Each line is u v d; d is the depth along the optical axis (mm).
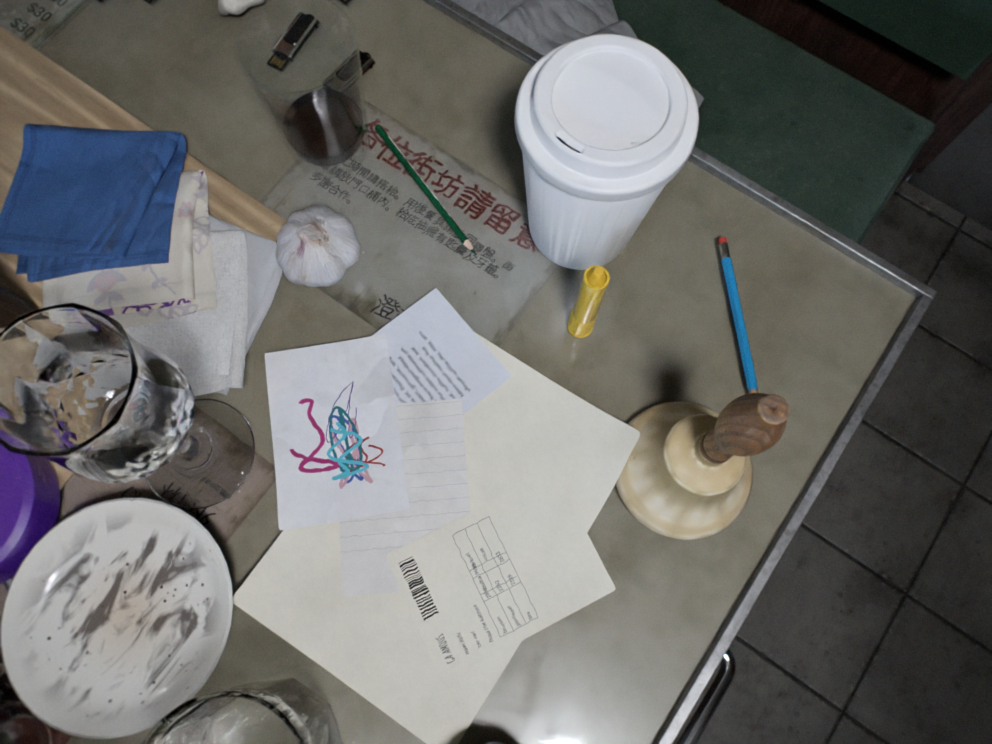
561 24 911
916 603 1166
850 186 862
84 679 423
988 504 1210
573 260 488
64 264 490
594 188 384
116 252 478
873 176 866
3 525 420
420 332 489
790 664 1139
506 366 483
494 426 472
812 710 1121
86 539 441
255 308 488
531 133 392
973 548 1190
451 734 422
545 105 384
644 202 414
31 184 510
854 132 883
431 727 423
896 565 1182
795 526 457
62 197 503
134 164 513
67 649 428
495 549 451
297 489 460
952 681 1134
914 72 922
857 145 878
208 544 433
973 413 1252
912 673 1137
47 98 535
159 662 427
